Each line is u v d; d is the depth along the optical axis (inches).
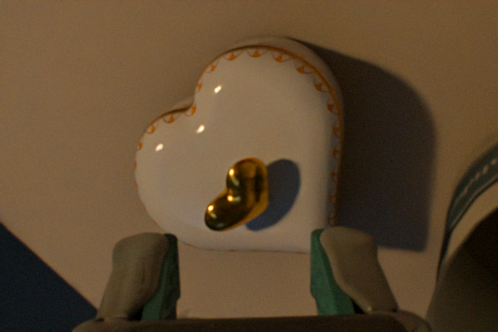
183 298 10.88
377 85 9.73
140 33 9.99
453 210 8.02
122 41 10.05
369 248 6.55
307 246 8.94
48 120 10.48
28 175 10.73
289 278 10.57
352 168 10.05
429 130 9.78
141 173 9.01
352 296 5.94
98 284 11.01
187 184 8.88
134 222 10.69
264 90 8.48
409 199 10.05
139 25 9.97
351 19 9.57
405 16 9.46
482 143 9.59
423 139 9.82
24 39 10.24
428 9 9.40
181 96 10.13
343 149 10.00
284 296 10.65
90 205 10.71
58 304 51.81
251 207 8.39
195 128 8.75
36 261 51.21
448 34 9.45
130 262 6.45
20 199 10.84
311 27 9.66
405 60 9.60
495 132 9.64
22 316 52.45
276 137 8.58
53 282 51.43
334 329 3.27
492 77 9.50
